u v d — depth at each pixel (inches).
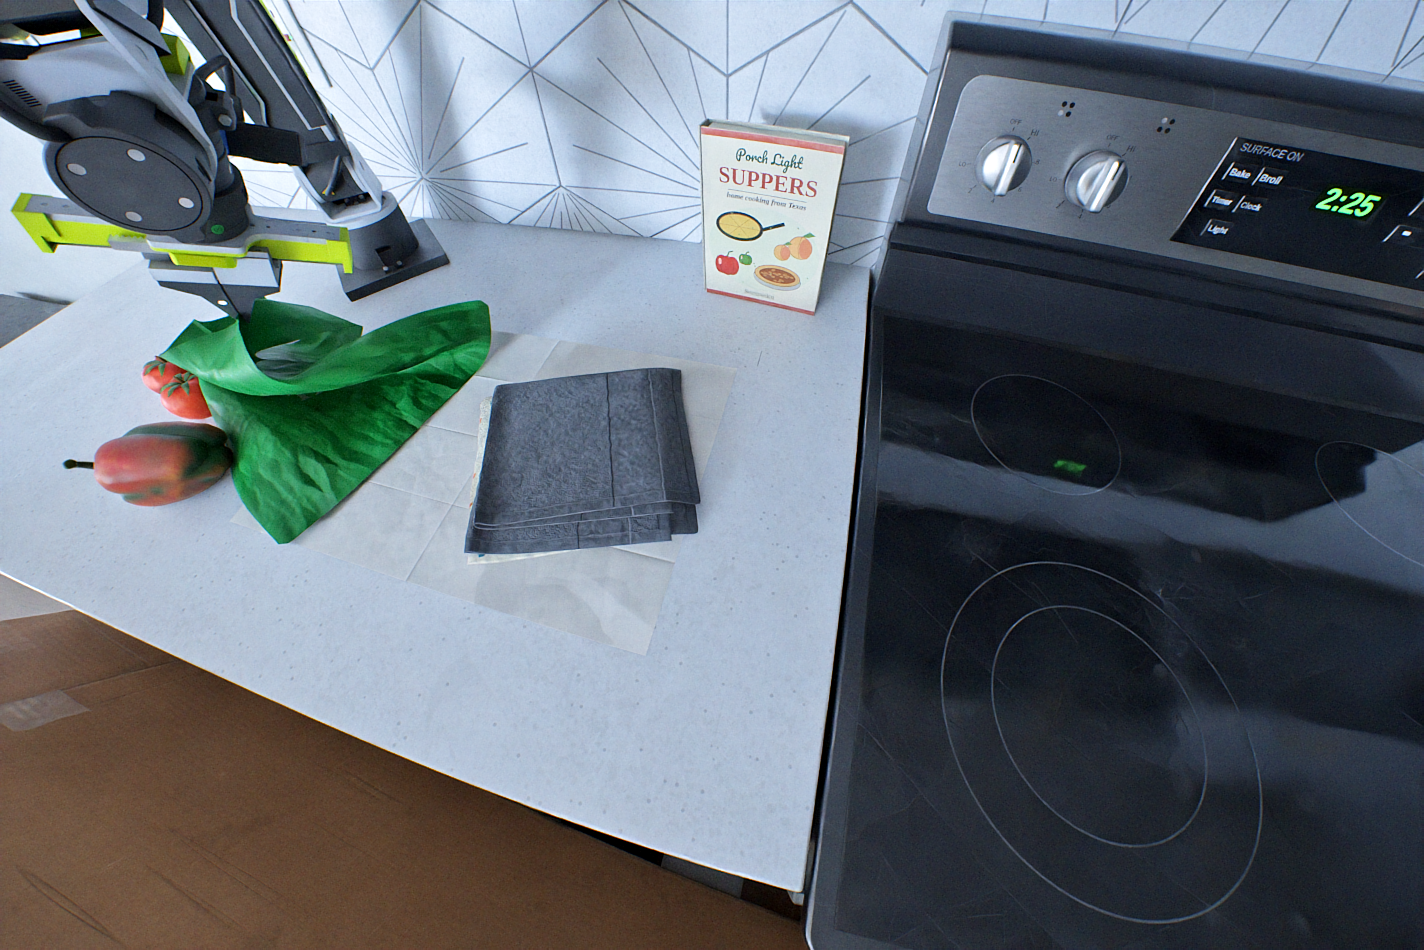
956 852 9.71
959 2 14.13
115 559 13.81
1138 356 19.76
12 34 7.23
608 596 13.41
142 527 14.54
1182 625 12.61
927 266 19.40
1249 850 9.41
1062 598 13.21
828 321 20.72
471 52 18.94
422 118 21.94
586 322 20.73
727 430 17.03
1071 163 14.10
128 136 7.49
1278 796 9.99
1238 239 14.07
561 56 18.41
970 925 8.93
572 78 19.07
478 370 18.98
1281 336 17.16
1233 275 14.93
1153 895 9.05
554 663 12.29
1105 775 10.48
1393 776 10.07
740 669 12.24
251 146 12.50
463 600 13.28
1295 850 9.34
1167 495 15.30
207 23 13.31
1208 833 9.65
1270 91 11.58
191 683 18.16
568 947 13.16
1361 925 8.47
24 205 9.51
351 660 12.17
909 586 13.55
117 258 39.23
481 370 18.97
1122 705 11.41
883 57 15.97
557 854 16.45
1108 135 13.29
